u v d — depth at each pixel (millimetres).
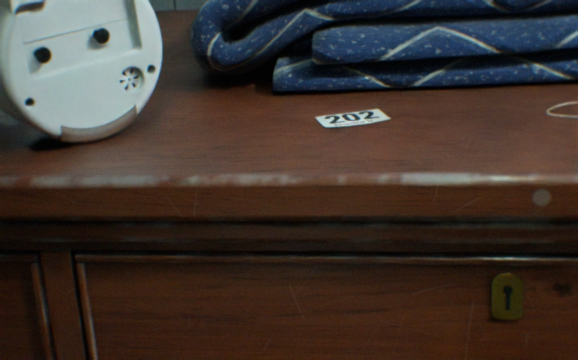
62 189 525
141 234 534
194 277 546
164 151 556
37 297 563
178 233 530
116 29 577
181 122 609
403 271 525
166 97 669
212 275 544
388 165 509
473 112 589
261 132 578
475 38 630
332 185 501
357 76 644
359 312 537
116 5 574
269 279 539
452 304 527
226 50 653
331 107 619
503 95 620
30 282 564
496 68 636
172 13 976
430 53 629
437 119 580
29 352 580
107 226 536
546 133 542
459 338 533
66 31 560
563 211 486
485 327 529
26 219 536
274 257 532
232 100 650
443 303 528
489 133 549
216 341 557
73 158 554
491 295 522
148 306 557
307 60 665
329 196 503
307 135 567
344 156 527
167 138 579
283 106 628
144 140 578
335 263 527
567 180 482
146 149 561
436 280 524
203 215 518
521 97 613
